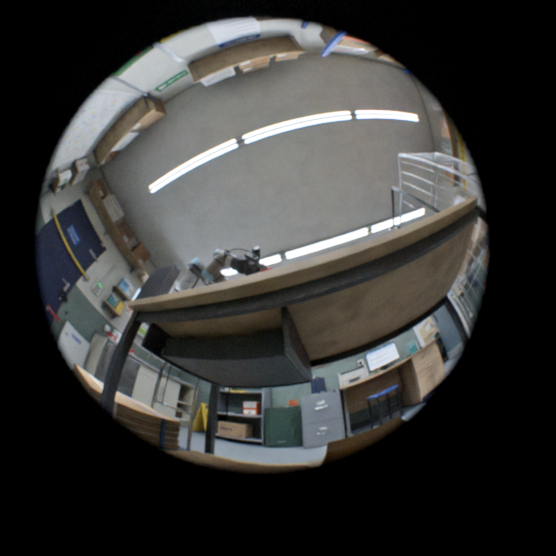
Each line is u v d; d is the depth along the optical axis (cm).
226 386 68.9
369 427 61.9
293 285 36.6
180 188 207.1
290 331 34.7
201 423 126.8
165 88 103.0
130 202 213.1
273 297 35.6
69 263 103.8
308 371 49.1
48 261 63.2
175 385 160.4
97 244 162.9
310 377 51.6
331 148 177.0
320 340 54.1
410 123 129.6
